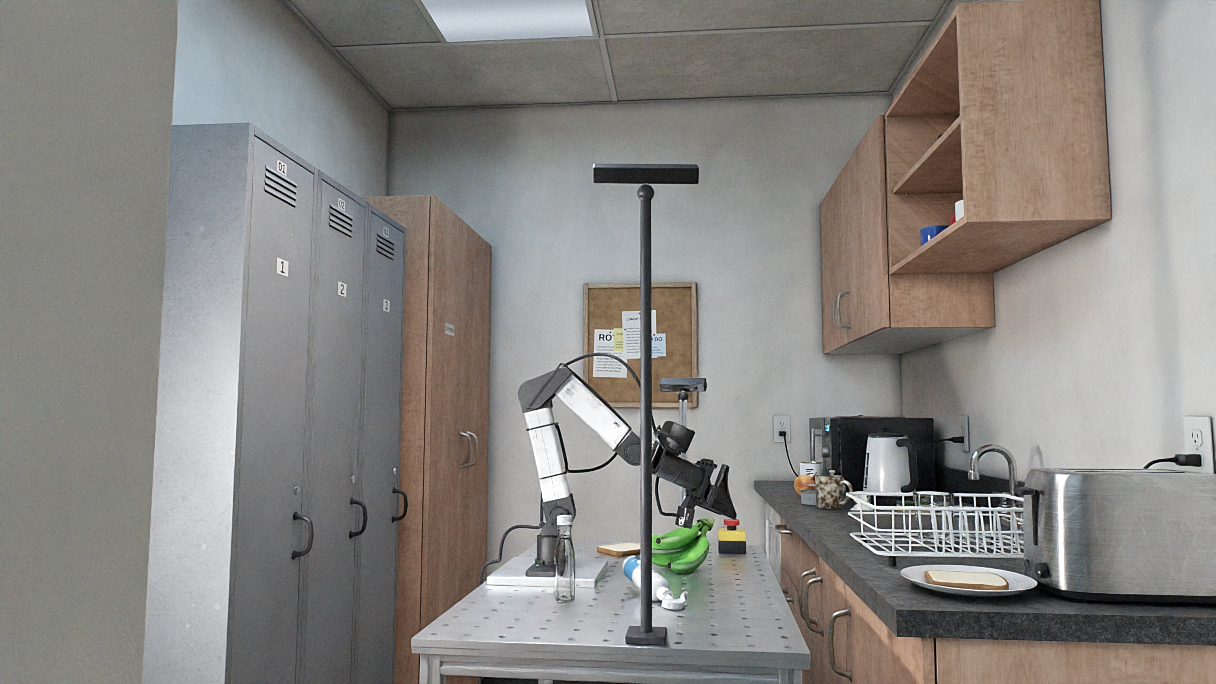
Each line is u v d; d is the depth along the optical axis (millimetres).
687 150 3458
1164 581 1130
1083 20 1701
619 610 1361
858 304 2641
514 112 3549
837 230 2990
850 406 3295
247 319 1612
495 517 3393
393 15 2748
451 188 3545
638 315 3396
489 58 3079
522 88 3360
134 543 390
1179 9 1433
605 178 1239
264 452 1674
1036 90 1698
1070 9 1706
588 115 3515
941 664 1106
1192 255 1401
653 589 1415
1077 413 1812
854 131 3396
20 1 324
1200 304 1380
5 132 317
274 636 1711
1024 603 1145
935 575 1251
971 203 1689
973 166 1696
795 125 3423
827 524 1971
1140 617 1076
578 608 1375
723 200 3423
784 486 3025
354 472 2133
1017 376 2135
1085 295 1773
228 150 1624
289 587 1778
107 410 372
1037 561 1223
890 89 3347
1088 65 1692
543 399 1645
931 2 2653
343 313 2069
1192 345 1402
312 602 1887
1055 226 1726
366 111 3341
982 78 1711
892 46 2970
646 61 3101
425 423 2624
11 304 319
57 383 343
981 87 1709
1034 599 1170
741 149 3436
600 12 2724
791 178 3404
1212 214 1347
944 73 2046
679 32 2856
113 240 377
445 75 3234
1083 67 1692
